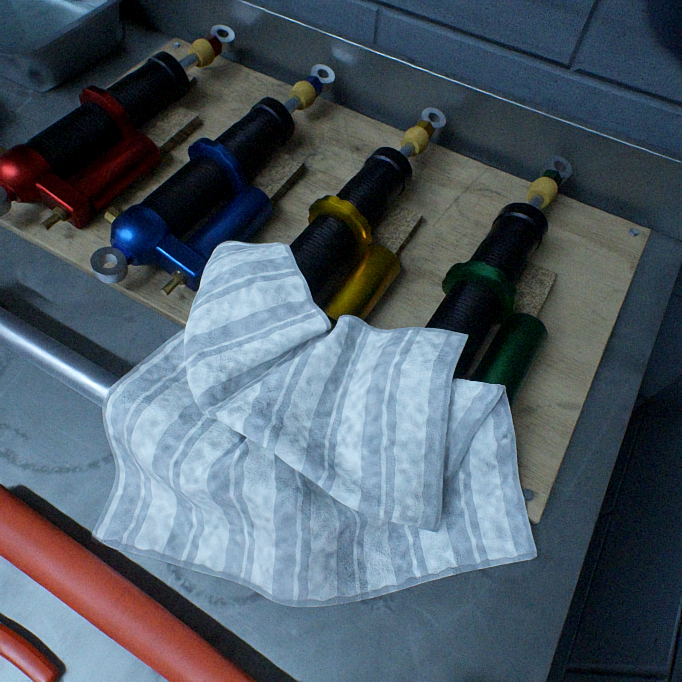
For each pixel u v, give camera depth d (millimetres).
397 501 360
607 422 442
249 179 558
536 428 424
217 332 396
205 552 374
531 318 433
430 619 362
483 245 461
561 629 362
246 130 518
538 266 493
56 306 481
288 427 364
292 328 395
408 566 375
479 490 392
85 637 350
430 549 381
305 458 353
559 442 418
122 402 365
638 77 473
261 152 527
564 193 577
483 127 568
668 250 543
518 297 473
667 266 532
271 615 360
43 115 615
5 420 424
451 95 560
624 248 526
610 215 549
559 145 540
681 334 659
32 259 508
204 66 656
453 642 355
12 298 484
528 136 550
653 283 520
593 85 497
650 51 455
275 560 345
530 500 393
